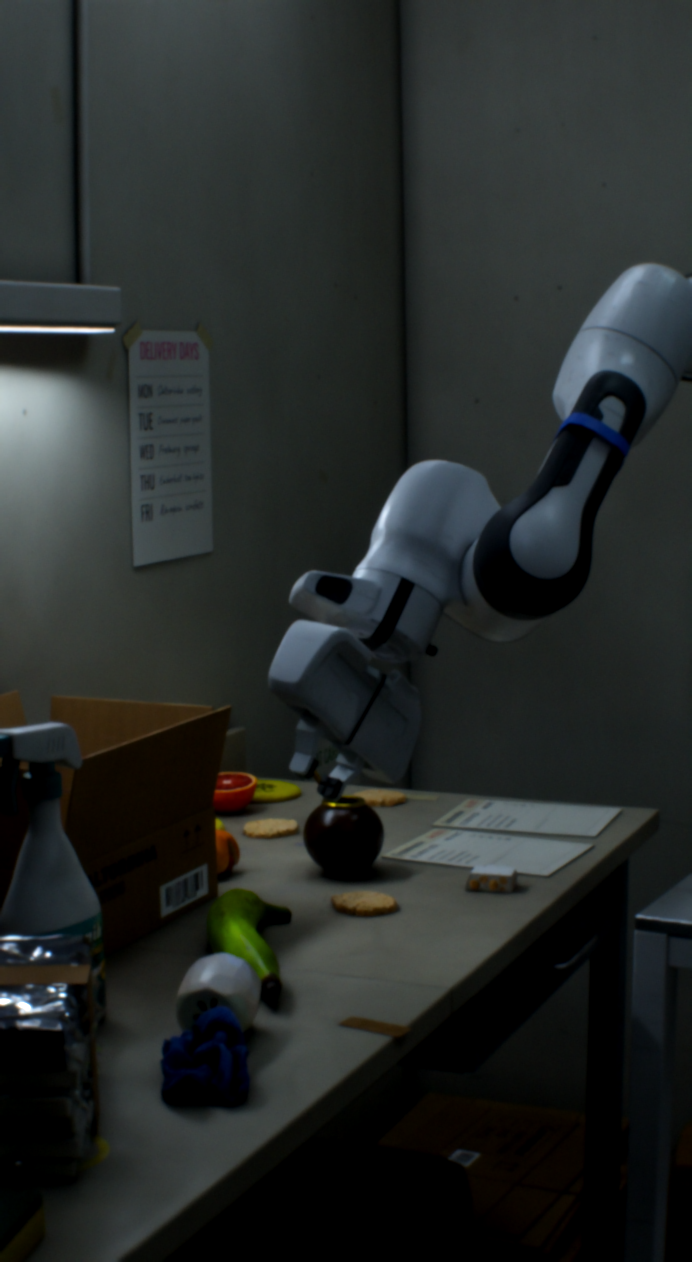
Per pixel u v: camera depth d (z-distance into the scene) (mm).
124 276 2248
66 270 2128
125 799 1765
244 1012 1503
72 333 2148
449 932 1828
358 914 1887
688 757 2977
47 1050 1233
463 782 3151
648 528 2951
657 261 2880
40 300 1995
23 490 2074
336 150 2797
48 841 1520
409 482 1651
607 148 2885
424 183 3024
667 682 2974
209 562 2490
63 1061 1234
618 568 2982
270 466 2644
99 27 2155
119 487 2266
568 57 2888
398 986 1665
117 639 2279
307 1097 1402
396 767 1666
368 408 2955
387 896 1928
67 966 1348
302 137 2686
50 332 2105
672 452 2916
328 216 2782
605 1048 2345
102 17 2160
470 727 3131
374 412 2978
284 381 2672
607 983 2331
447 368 3056
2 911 1515
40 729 1507
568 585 1557
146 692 2351
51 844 1521
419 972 1704
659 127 2844
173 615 2406
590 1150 2373
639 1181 1899
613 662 3008
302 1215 2241
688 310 1725
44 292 2001
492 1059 3202
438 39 2975
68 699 2037
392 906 1901
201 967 1536
